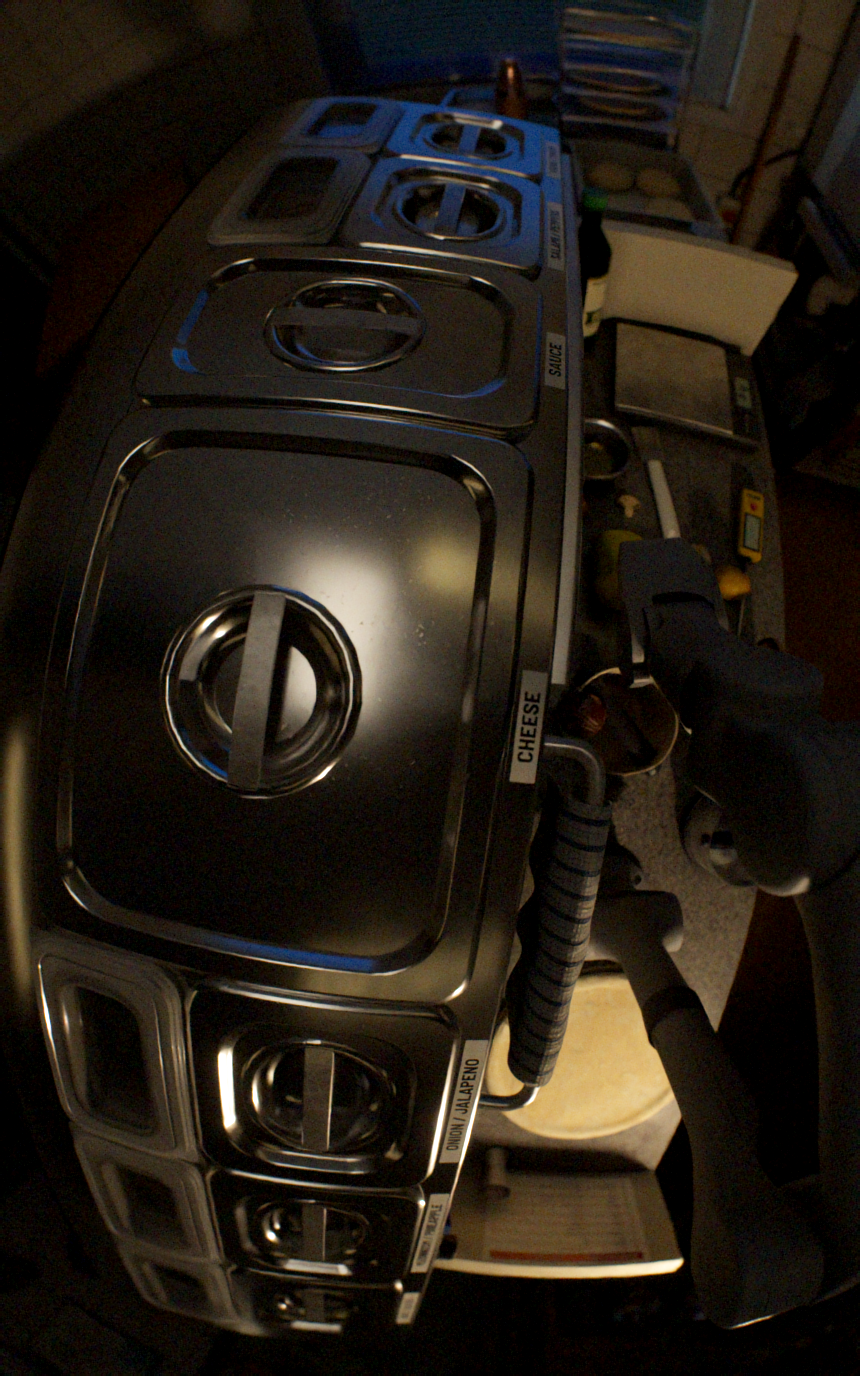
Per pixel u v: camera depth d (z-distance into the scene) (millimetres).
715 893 498
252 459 226
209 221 234
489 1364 815
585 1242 324
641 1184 420
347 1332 167
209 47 449
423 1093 204
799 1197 83
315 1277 177
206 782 212
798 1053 1121
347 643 223
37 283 1209
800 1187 87
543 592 239
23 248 979
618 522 564
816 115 413
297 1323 167
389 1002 208
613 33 307
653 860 516
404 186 254
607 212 563
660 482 550
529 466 235
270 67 576
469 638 231
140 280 231
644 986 299
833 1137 71
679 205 548
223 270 224
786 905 1220
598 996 498
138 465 215
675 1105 462
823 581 1306
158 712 212
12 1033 185
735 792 161
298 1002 202
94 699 208
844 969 98
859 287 611
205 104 670
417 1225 194
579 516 259
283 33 456
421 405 230
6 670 204
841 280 622
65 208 936
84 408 217
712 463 552
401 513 233
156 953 194
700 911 499
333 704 233
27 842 196
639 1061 477
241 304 231
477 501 237
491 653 225
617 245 432
